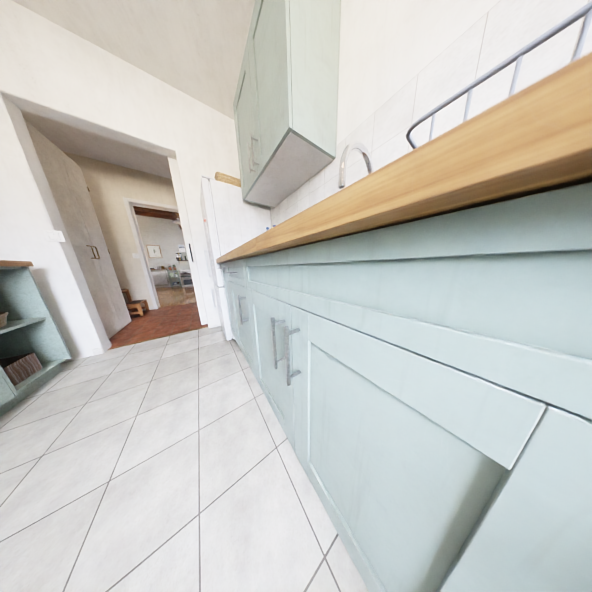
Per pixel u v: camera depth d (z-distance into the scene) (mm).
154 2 893
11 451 618
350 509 292
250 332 754
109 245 2382
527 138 66
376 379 191
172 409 799
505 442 108
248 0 896
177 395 888
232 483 516
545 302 91
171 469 556
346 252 200
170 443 641
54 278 1136
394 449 192
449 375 130
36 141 1191
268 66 662
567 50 294
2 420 750
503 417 107
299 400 395
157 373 1081
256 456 589
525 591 109
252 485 510
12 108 956
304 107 622
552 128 61
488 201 104
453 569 149
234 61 1166
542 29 311
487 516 122
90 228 1652
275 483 513
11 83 911
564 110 58
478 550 129
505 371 103
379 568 249
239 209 1309
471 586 137
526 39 327
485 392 113
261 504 467
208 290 1798
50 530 424
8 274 925
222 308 1380
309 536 407
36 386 949
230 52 1116
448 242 118
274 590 338
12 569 365
